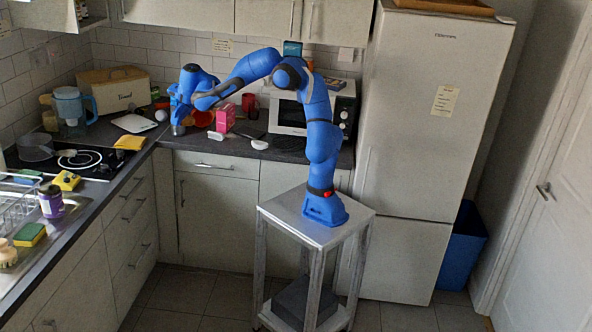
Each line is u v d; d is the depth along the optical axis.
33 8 1.984
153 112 2.592
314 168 1.924
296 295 2.340
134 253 2.288
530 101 2.336
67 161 2.022
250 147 2.317
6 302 1.313
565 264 1.944
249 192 2.439
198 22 2.264
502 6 2.412
